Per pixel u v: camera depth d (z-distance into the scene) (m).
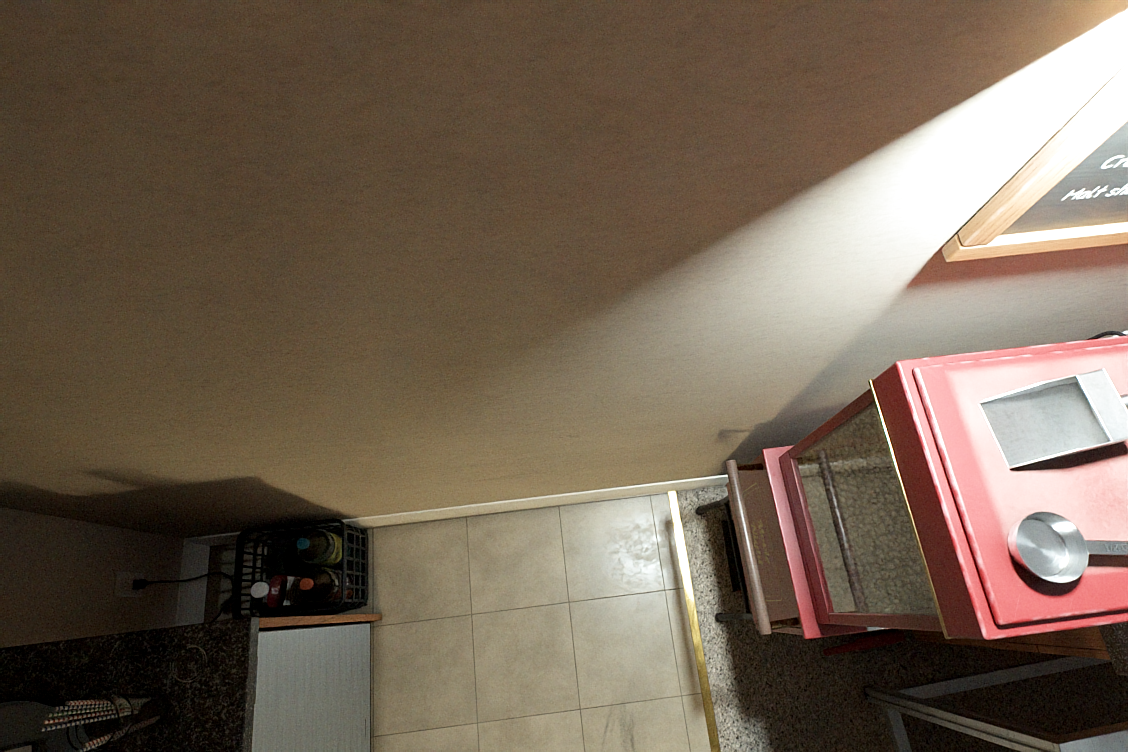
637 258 0.701
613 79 0.457
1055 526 0.785
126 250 0.579
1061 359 0.871
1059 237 0.726
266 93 0.433
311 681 1.497
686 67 0.455
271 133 0.467
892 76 0.487
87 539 1.621
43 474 1.196
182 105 0.434
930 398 0.850
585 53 0.433
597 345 0.922
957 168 0.612
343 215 0.568
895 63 0.475
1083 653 1.290
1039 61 0.490
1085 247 0.756
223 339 0.766
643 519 2.171
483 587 2.091
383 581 2.096
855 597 1.166
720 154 0.550
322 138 0.478
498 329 0.831
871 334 1.014
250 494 1.554
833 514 1.296
